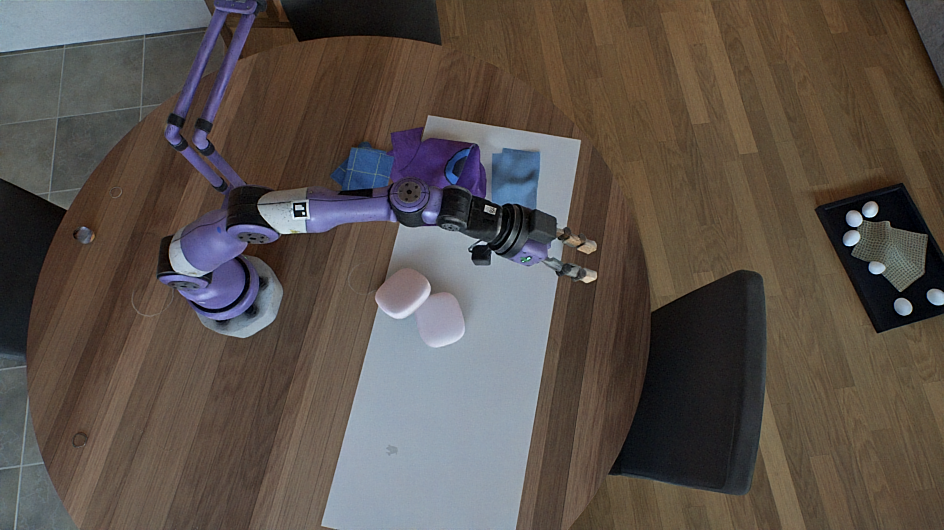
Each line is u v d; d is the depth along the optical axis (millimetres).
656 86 2072
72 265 1097
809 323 1799
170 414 1008
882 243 1822
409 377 1017
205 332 1051
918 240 1865
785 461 1678
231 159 1158
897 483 1653
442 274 1073
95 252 1104
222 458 984
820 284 1836
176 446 992
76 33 2146
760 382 904
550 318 1043
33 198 1261
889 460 1673
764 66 2087
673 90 2065
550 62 2113
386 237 1100
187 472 978
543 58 2119
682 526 1632
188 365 1034
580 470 965
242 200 685
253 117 1187
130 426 1004
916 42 2103
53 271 1094
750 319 935
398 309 1004
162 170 1154
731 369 926
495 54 2129
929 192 1923
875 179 1942
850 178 1945
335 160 1152
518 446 977
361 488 963
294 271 1083
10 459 1730
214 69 2137
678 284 1847
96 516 960
